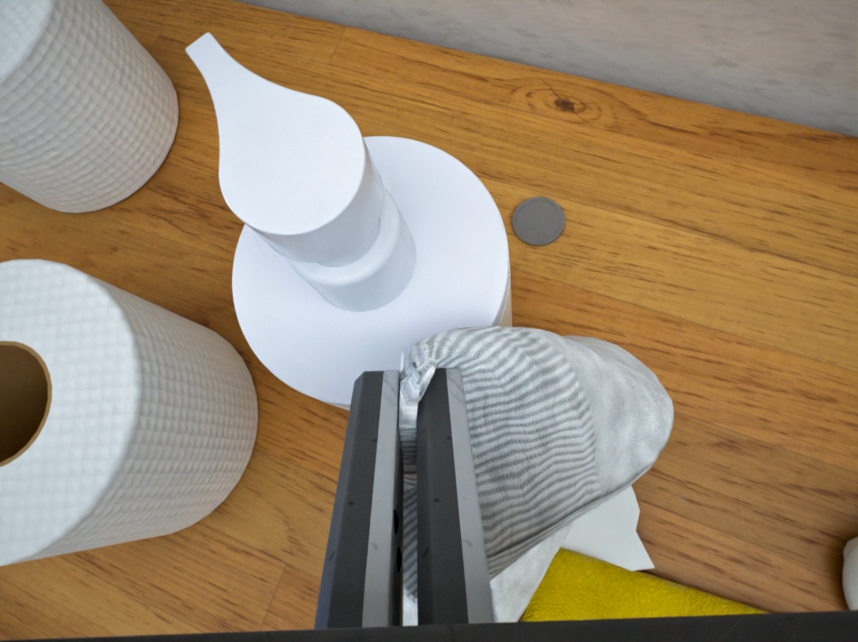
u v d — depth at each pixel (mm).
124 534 224
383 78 320
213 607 266
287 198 102
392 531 80
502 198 292
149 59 318
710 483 246
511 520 127
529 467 128
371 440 95
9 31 241
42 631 276
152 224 321
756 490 242
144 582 274
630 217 279
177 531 277
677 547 242
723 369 256
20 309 207
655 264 272
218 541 273
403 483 117
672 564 241
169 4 358
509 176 294
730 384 254
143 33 355
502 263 147
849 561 222
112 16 290
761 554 237
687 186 278
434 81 315
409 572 140
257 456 280
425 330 145
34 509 188
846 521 235
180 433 218
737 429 249
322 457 275
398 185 156
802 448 244
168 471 217
